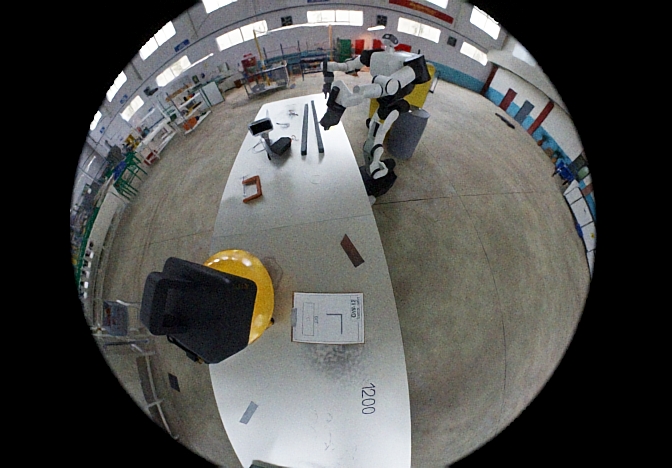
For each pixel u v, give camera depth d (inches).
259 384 15.07
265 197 30.01
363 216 27.02
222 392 13.41
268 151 36.11
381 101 30.91
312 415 12.85
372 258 23.66
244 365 16.39
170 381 26.99
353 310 20.23
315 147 36.62
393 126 65.34
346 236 25.27
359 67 29.11
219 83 177.08
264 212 28.36
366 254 24.00
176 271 9.37
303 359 17.32
